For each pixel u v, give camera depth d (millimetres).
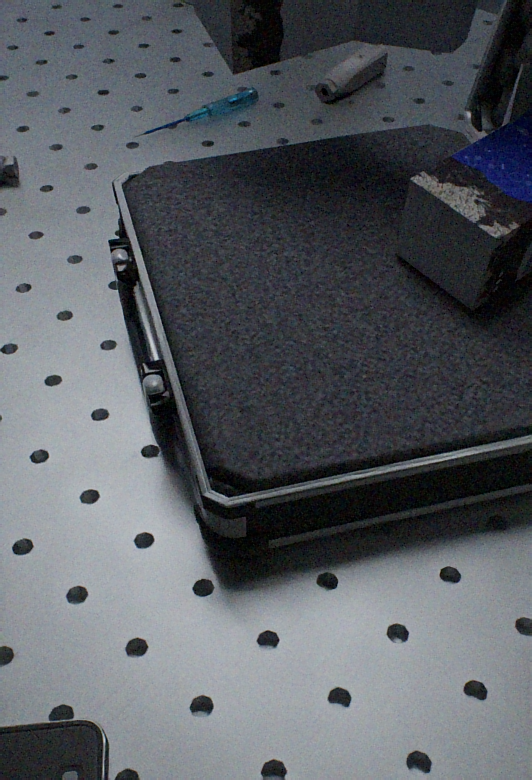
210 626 470
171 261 567
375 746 426
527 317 531
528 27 625
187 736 429
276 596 482
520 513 522
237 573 492
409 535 510
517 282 551
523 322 528
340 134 823
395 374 498
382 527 523
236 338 517
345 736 429
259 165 645
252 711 438
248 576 491
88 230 717
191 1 1014
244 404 481
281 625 470
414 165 642
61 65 915
